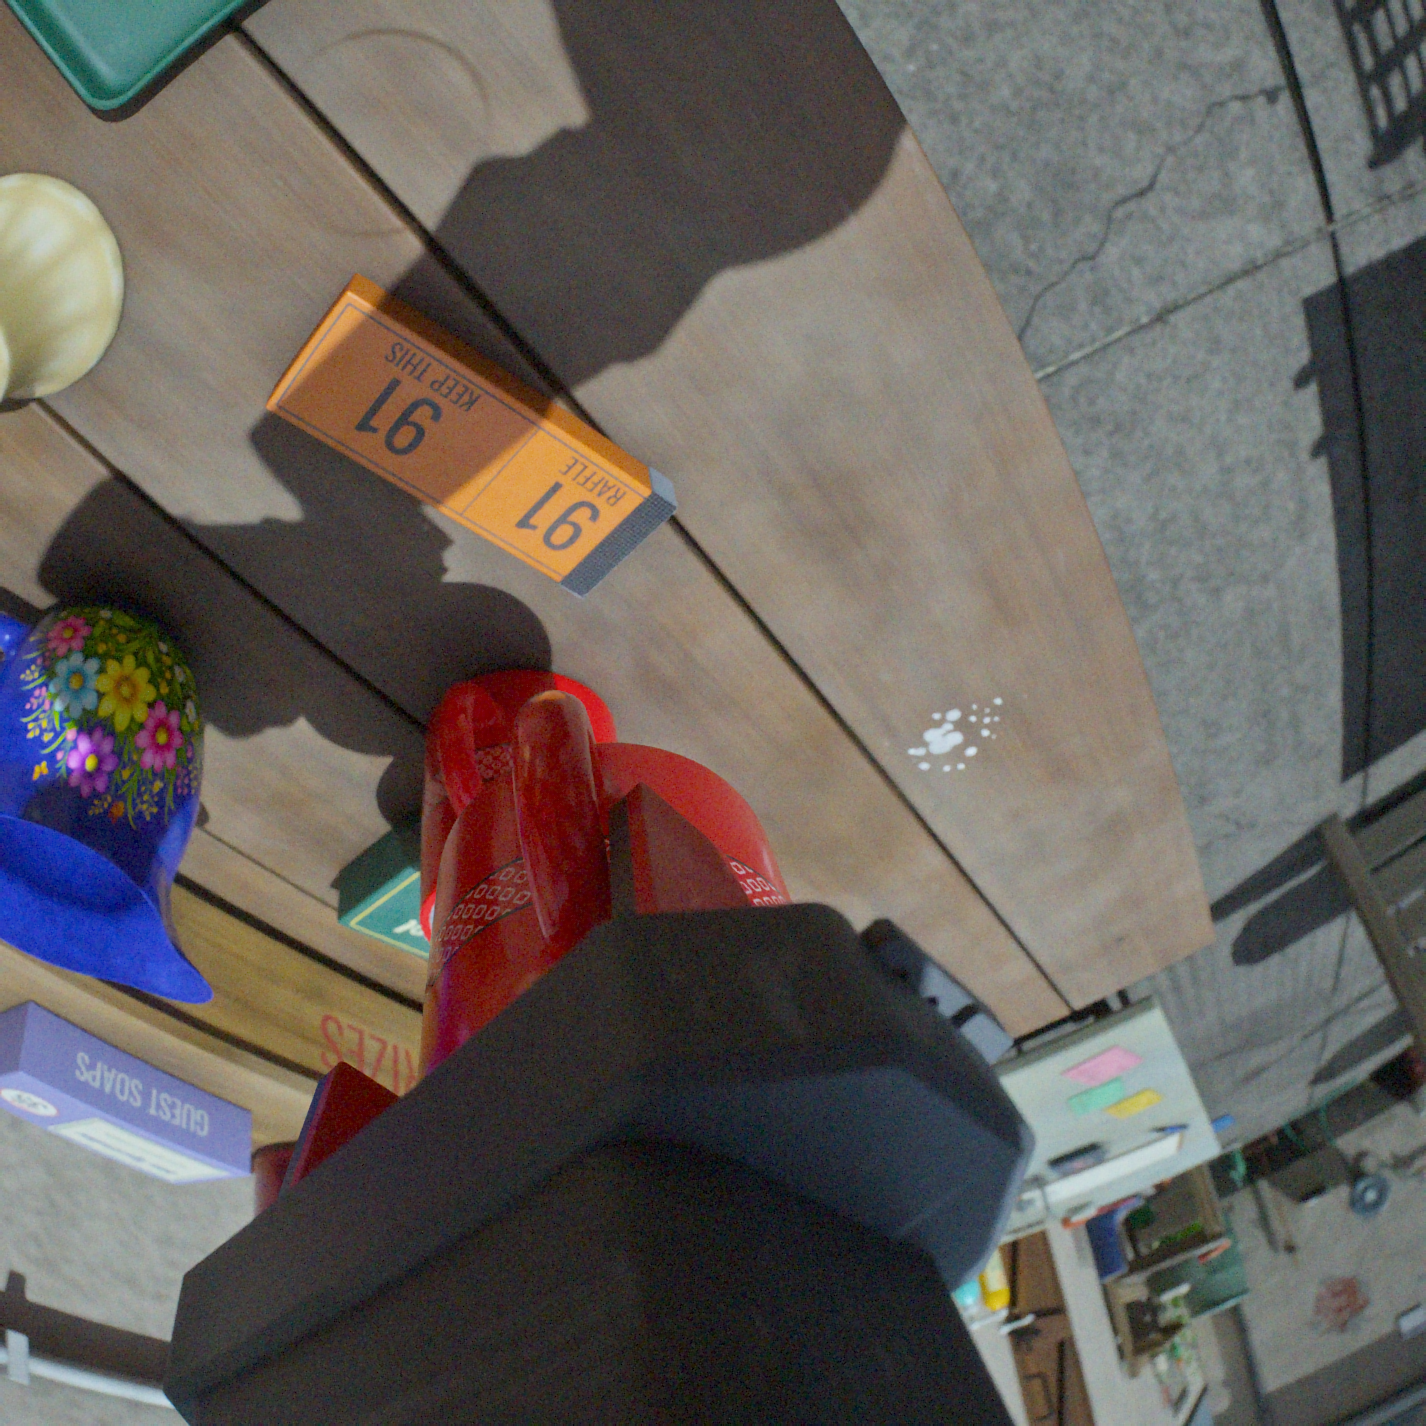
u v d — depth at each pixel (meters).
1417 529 1.472
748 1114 0.072
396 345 0.265
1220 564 1.460
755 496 0.344
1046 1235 2.884
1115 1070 0.920
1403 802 2.226
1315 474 1.343
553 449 0.300
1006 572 0.387
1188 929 0.685
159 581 0.325
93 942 0.297
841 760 0.456
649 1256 0.059
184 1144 0.390
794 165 0.258
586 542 0.328
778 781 0.460
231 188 0.232
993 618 0.405
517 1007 0.091
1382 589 1.576
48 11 0.167
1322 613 1.595
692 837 0.152
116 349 0.258
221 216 0.237
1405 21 0.770
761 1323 0.055
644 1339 0.052
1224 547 1.433
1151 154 0.949
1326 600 1.569
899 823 0.501
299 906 0.483
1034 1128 1.036
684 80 0.235
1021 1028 0.759
